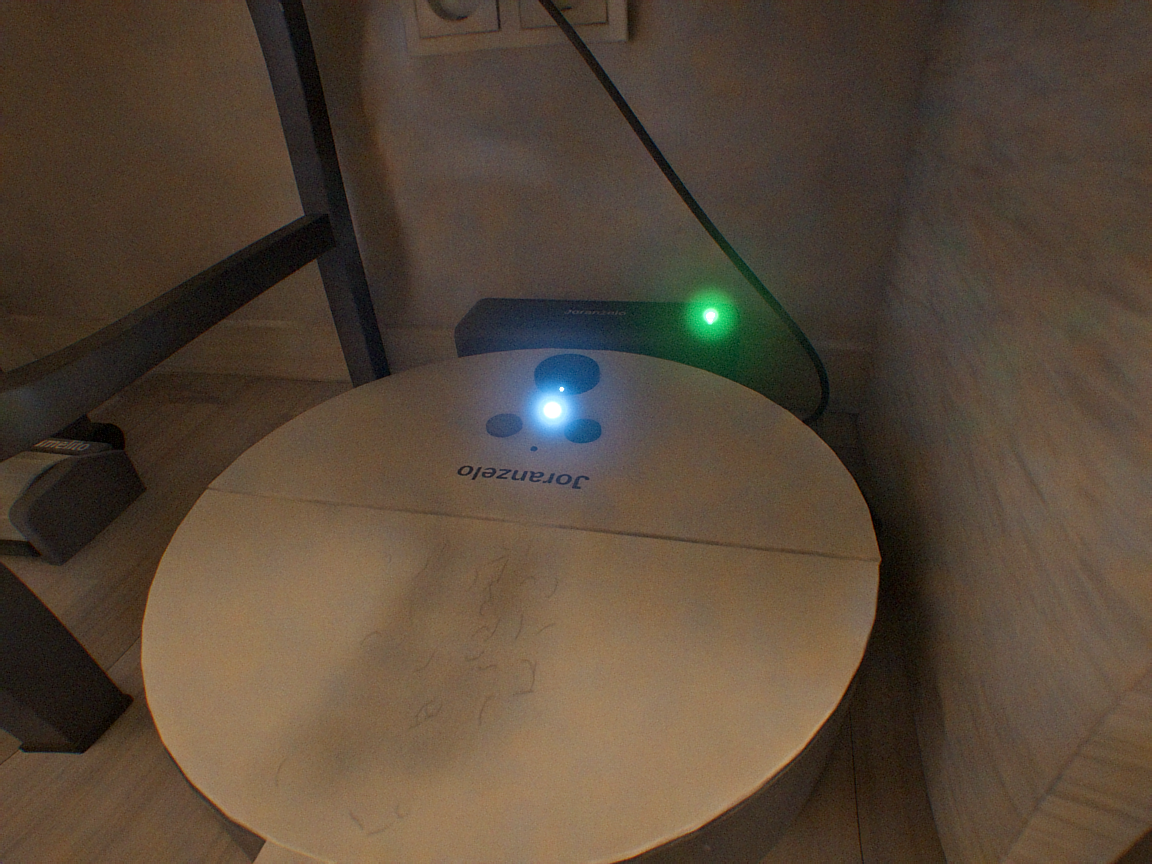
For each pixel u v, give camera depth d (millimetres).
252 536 291
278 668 229
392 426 360
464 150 462
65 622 371
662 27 389
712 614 237
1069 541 171
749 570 253
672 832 175
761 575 251
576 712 208
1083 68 197
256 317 591
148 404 594
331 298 507
